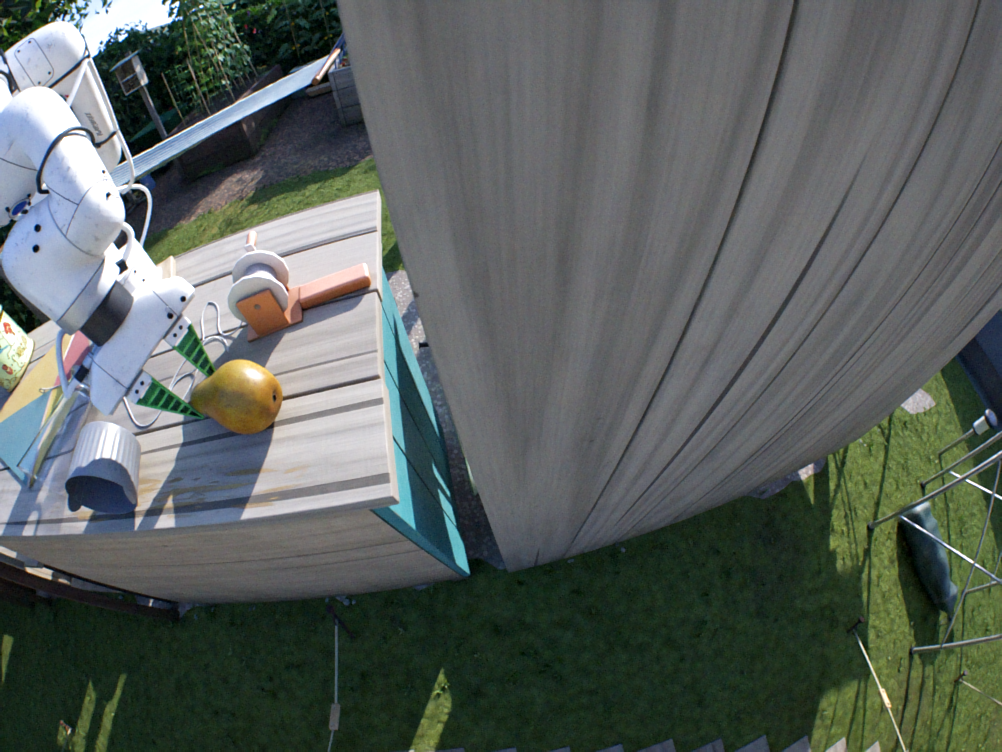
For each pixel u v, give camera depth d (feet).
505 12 0.253
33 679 2.018
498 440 0.904
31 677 2.021
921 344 1.369
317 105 11.938
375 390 1.277
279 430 1.204
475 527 3.836
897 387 1.988
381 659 3.095
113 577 1.825
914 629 2.524
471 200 0.408
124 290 0.829
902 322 1.029
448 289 0.506
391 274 5.967
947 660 2.107
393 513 1.402
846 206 0.511
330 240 1.764
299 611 3.324
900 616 2.673
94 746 1.826
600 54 0.296
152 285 0.915
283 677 2.914
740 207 0.488
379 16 0.233
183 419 1.236
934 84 0.293
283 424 1.216
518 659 3.096
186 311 1.579
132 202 9.212
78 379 0.748
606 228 0.479
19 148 0.384
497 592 3.464
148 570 1.683
